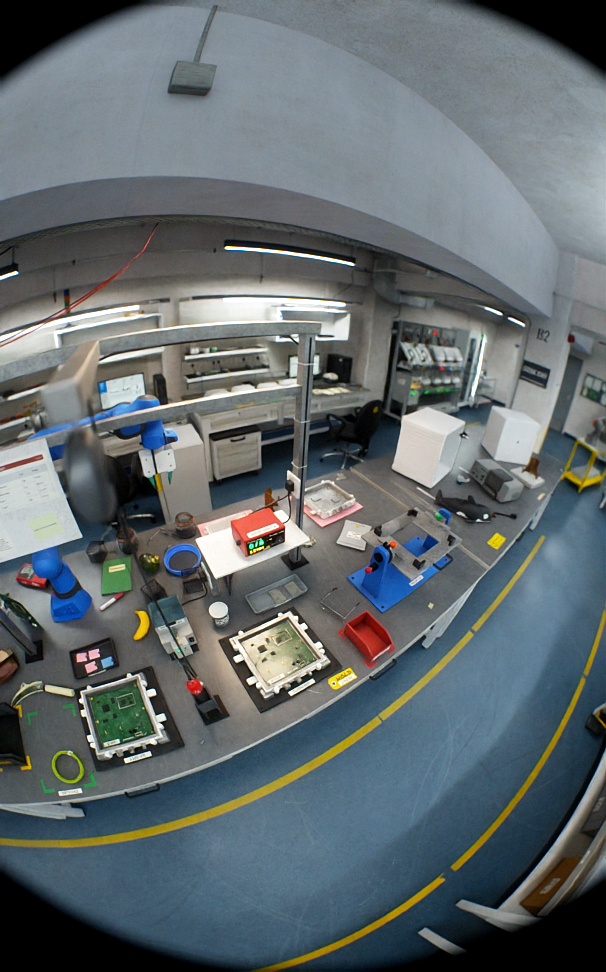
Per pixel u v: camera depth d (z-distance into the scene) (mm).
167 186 519
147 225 2168
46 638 845
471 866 455
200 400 807
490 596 2197
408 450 2048
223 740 699
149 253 2359
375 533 1297
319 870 587
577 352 5302
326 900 407
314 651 979
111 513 308
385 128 604
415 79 417
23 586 1018
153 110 303
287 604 1206
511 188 1072
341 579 1339
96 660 839
